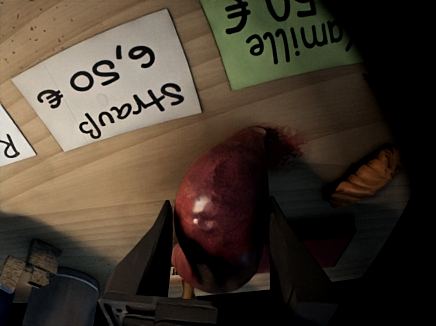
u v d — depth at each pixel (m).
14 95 0.167
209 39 0.099
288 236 0.100
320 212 0.160
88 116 0.168
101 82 0.143
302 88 0.095
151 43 0.113
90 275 0.375
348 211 0.143
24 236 0.327
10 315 0.883
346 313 0.310
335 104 0.089
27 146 0.204
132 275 0.136
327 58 0.071
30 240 0.331
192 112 0.141
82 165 0.210
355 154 0.104
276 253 0.113
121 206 0.240
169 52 0.114
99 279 0.379
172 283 0.302
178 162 0.180
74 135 0.185
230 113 0.132
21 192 0.257
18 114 0.181
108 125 0.170
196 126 0.150
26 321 0.357
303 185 0.149
